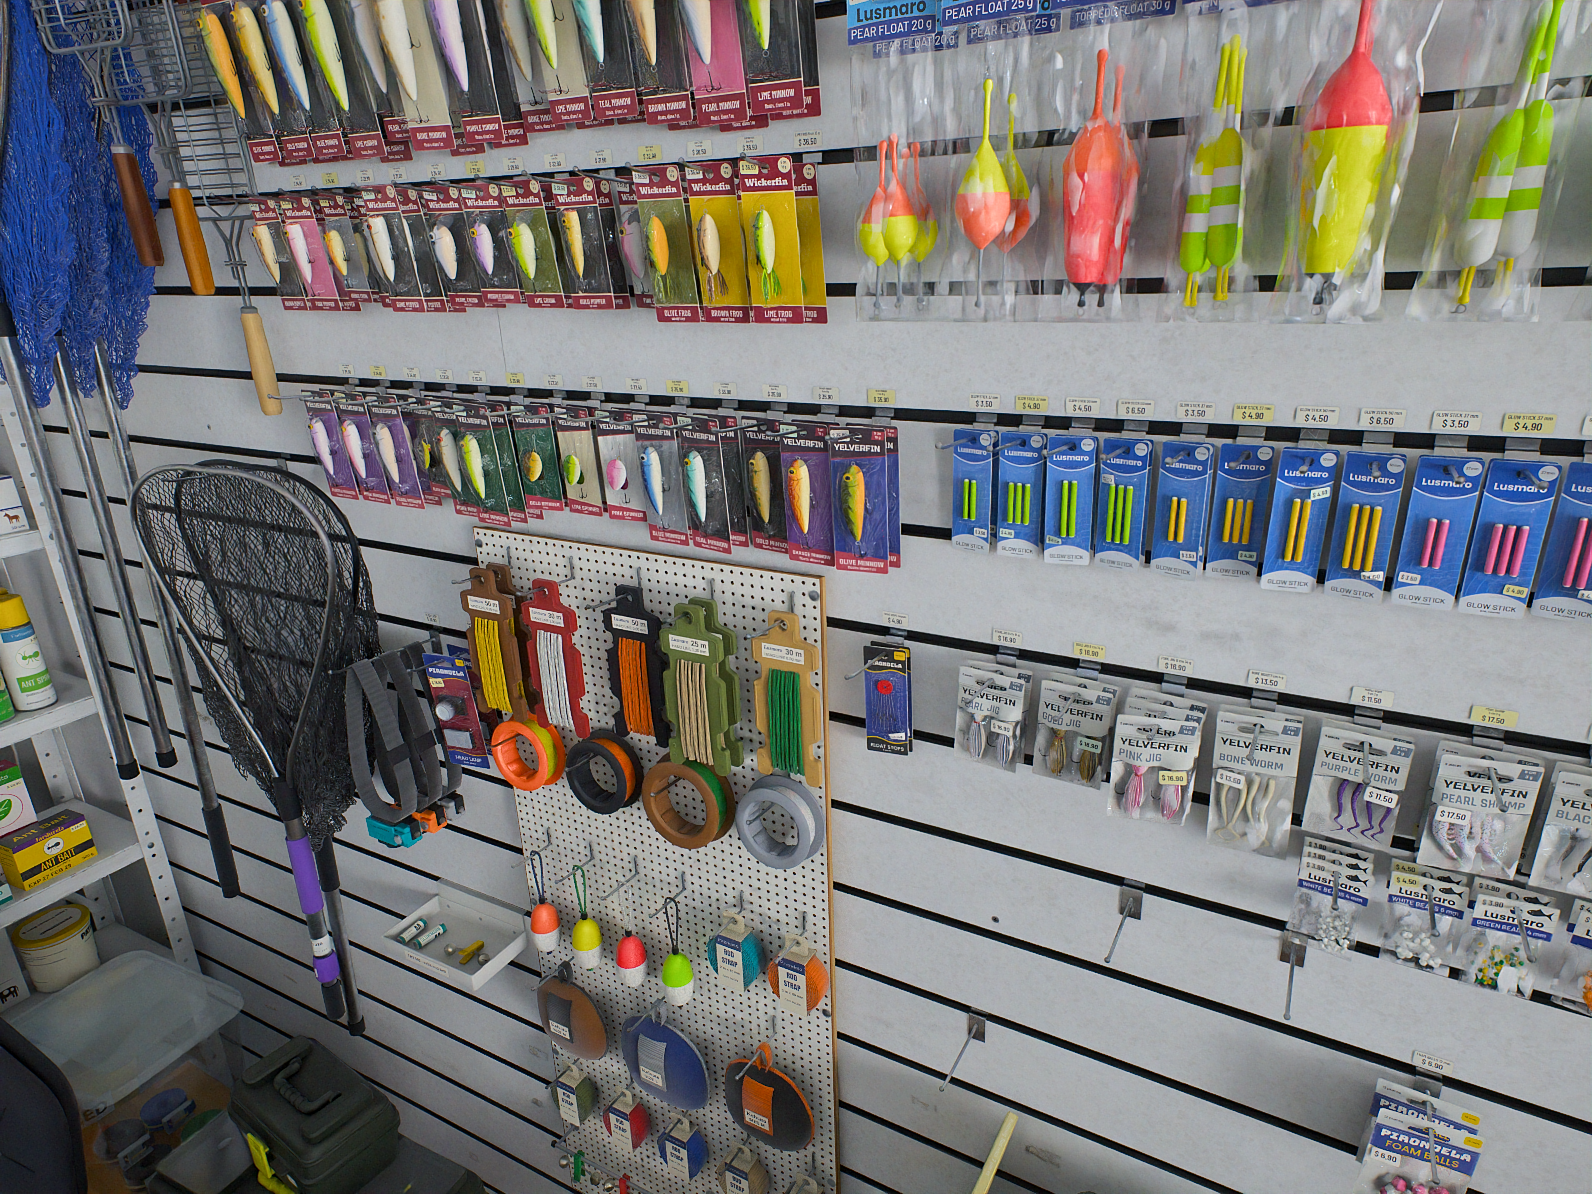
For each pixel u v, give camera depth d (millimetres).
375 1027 1790
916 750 1012
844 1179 1287
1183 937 931
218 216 1209
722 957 1183
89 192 1215
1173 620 838
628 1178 1438
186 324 1383
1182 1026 963
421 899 1576
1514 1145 844
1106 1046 1015
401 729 1368
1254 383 750
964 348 850
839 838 1102
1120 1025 999
